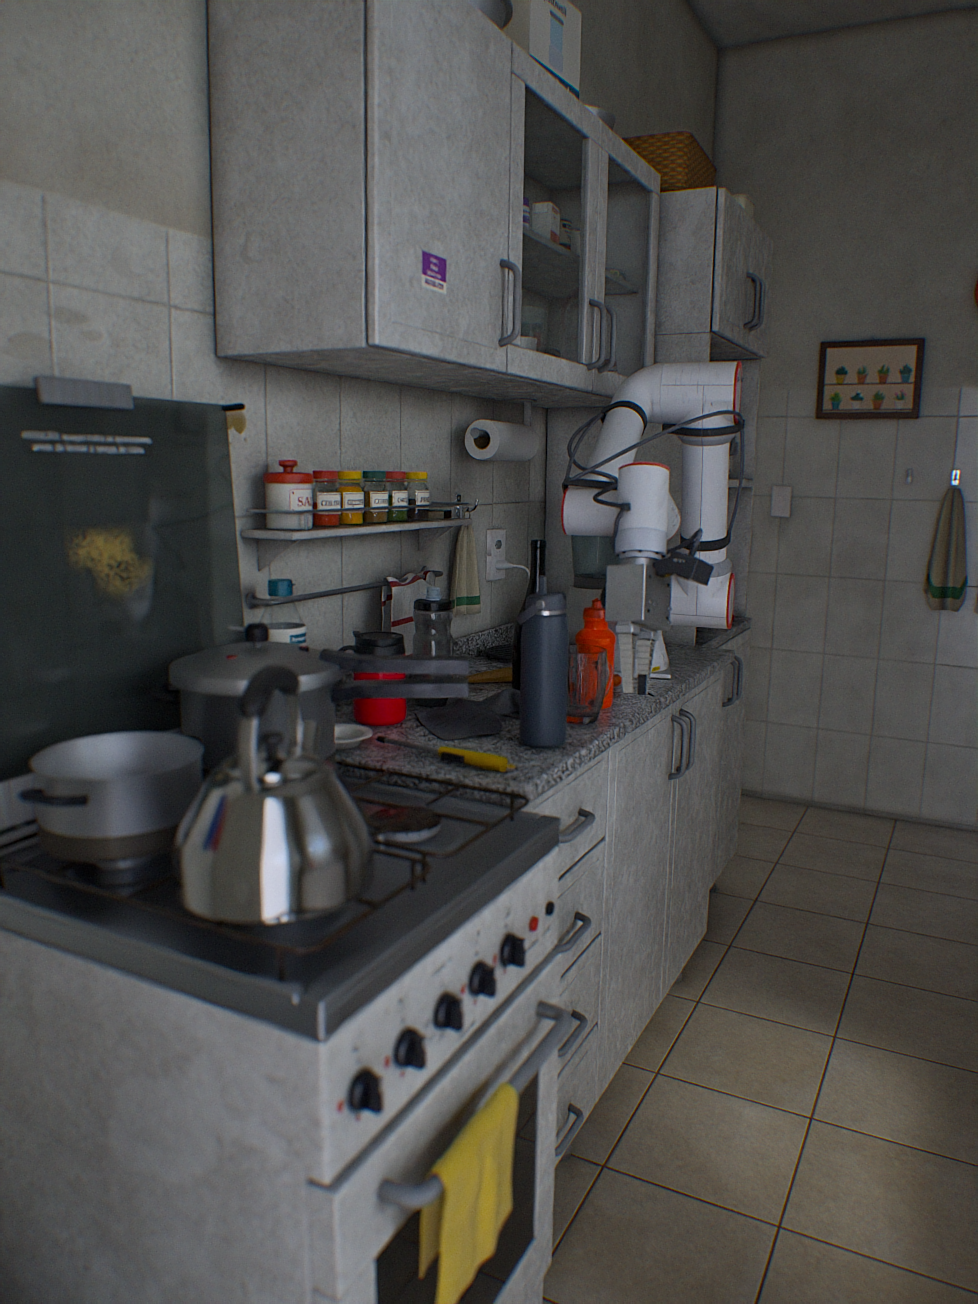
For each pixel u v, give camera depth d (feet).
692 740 6.671
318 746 3.432
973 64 10.426
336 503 5.227
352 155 4.141
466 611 7.100
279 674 3.022
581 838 5.165
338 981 2.744
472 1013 3.491
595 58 8.367
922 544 11.448
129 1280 3.258
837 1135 6.212
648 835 6.290
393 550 6.248
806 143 11.340
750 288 8.198
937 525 11.285
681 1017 7.587
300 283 4.366
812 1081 6.781
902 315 11.161
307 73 4.181
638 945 6.334
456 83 4.603
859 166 11.118
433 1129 3.243
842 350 11.465
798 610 12.239
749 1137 6.192
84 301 3.966
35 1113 3.355
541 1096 4.130
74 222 3.882
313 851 2.900
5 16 3.514
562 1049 4.941
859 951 8.674
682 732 6.494
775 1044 7.229
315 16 4.119
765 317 8.789
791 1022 7.526
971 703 11.465
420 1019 3.142
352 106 4.104
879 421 11.457
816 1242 5.319
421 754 4.731
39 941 3.197
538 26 5.770
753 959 8.517
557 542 8.280
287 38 4.200
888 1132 6.240
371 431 5.900
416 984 3.095
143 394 4.295
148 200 4.206
